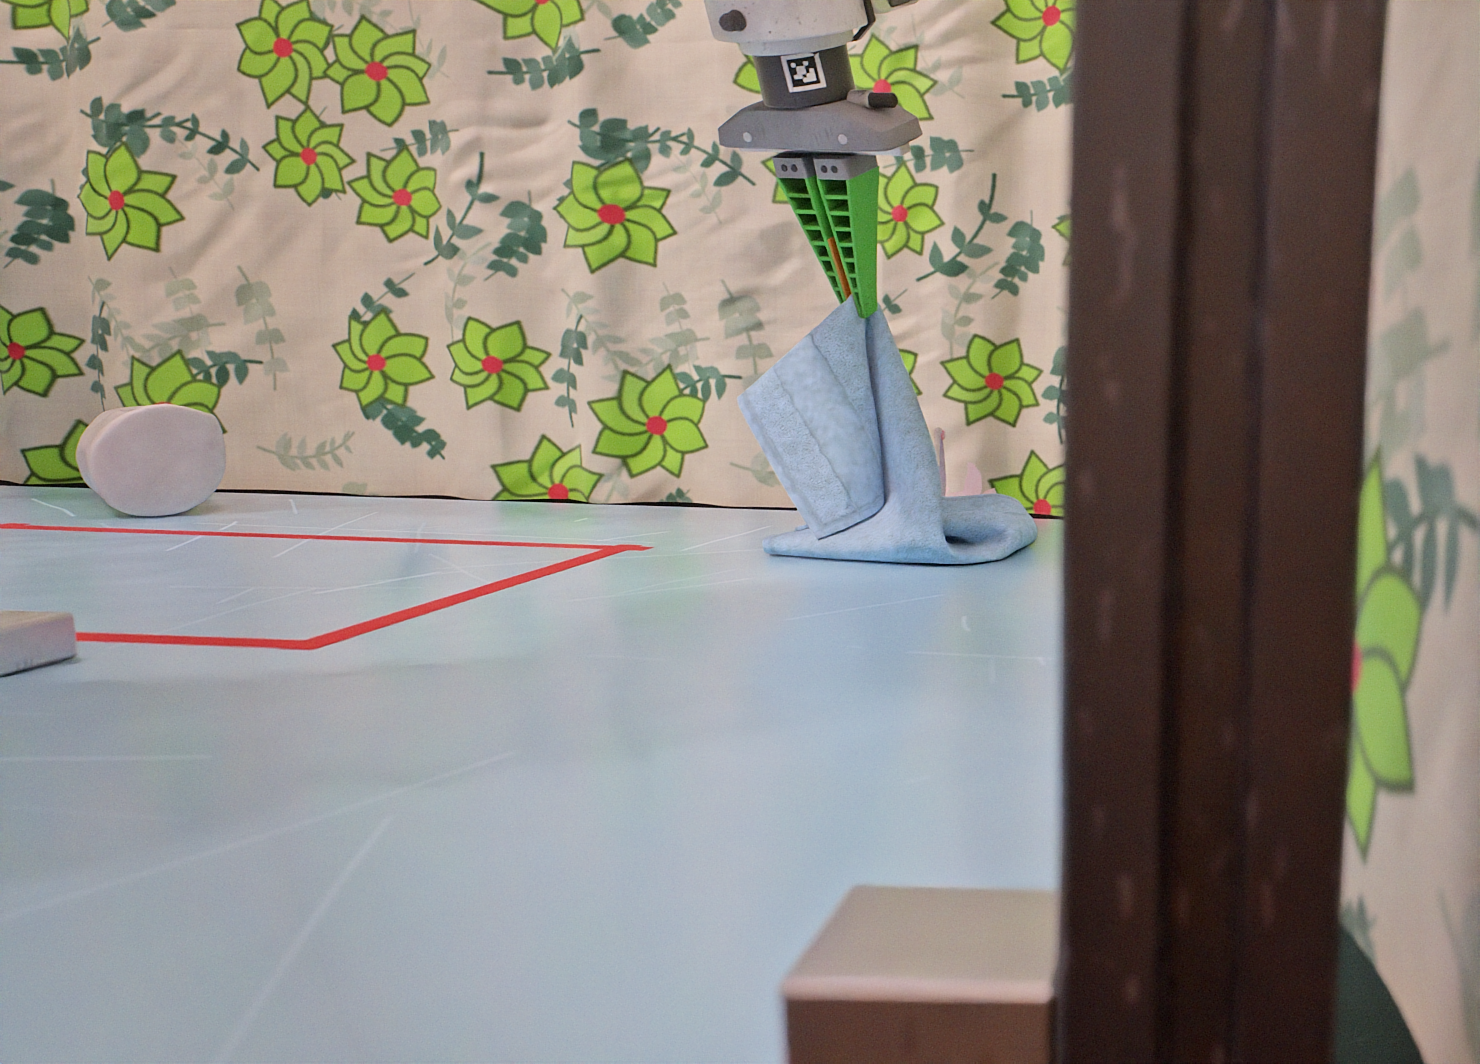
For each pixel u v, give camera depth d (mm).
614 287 916
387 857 282
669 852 297
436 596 572
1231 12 160
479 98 881
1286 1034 175
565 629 520
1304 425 161
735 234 917
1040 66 933
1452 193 218
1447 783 214
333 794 319
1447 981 211
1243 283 166
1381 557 256
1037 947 185
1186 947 181
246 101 877
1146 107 153
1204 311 166
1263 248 158
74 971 221
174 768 329
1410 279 240
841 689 451
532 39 891
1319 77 154
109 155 867
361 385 907
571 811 319
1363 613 266
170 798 308
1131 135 153
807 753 377
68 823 288
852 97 687
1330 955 173
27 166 871
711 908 269
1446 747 215
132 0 854
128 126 865
